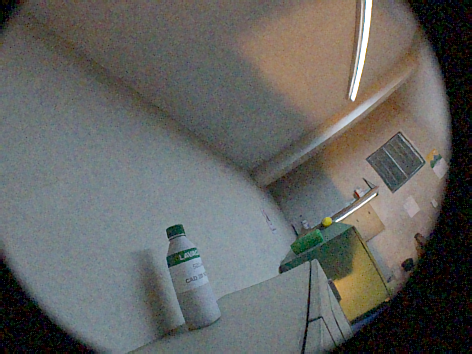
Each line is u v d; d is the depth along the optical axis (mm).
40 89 306
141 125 618
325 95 1370
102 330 160
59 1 377
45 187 228
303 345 93
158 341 192
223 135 1256
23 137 229
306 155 1807
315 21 778
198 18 609
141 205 398
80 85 440
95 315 170
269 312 185
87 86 466
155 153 591
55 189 242
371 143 2170
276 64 926
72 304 156
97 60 580
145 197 426
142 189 434
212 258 491
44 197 218
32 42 329
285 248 1324
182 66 744
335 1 706
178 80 790
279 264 956
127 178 412
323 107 1516
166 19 571
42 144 260
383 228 1690
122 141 476
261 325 156
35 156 237
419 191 1568
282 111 1306
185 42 666
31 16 351
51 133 288
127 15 510
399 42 1169
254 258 729
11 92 234
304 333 109
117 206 338
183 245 304
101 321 169
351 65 1169
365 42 907
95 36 515
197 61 752
